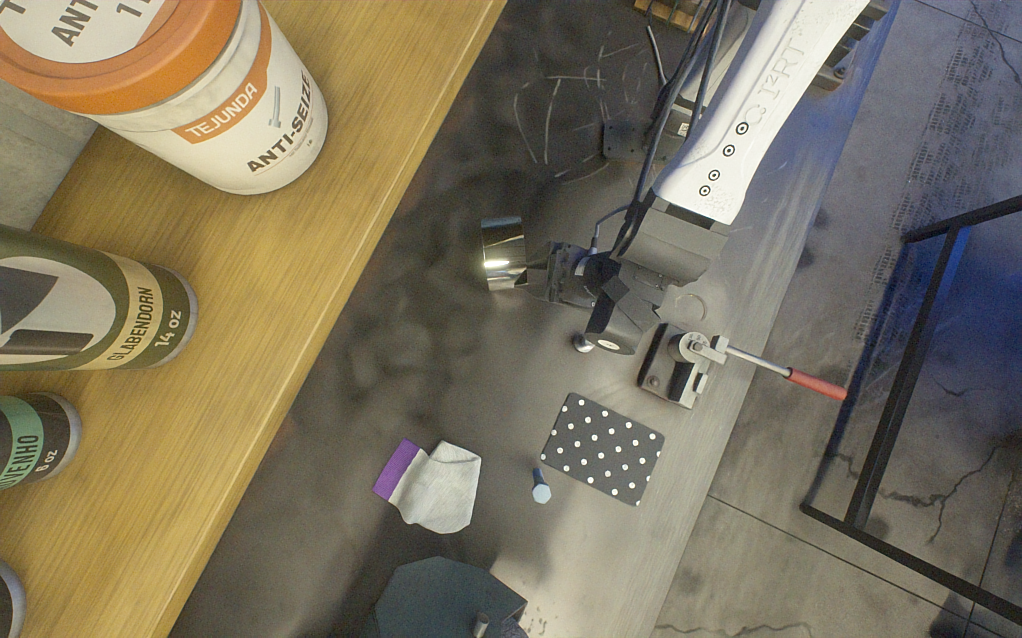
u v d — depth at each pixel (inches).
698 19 25.41
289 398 8.87
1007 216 60.96
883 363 58.16
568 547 21.73
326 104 9.27
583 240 23.91
